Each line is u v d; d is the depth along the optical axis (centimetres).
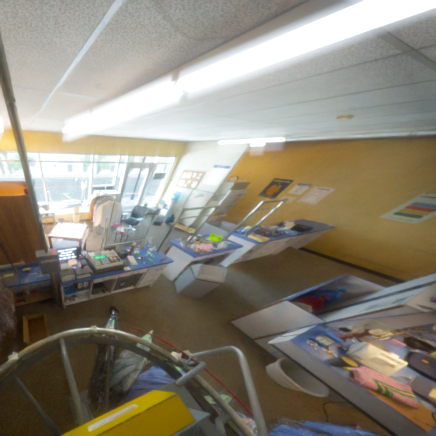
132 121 200.4
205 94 108.4
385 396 99.5
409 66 70.5
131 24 52.7
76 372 165.3
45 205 415.8
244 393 154.3
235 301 253.7
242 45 55.3
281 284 291.5
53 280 161.2
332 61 68.7
